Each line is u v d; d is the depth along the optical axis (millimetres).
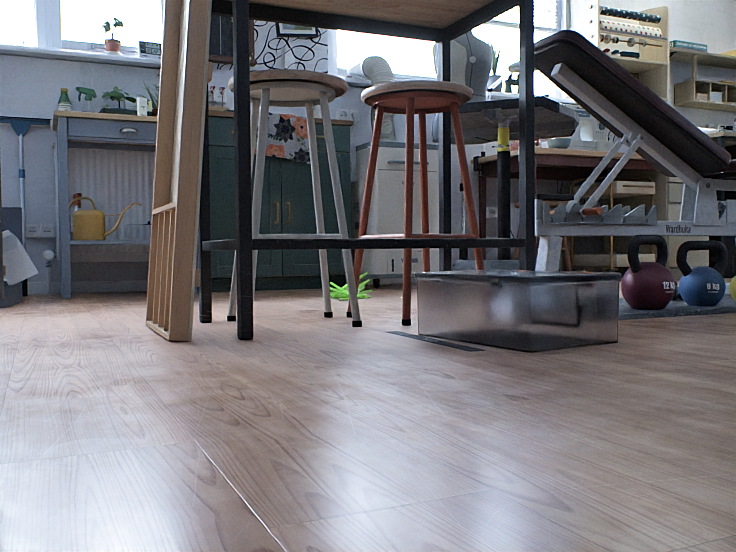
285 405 929
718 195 4466
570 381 1078
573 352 1376
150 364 1277
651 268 2173
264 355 1374
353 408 908
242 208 1605
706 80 4996
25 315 2299
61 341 1619
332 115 4063
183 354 1397
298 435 778
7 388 1063
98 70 3554
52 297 3208
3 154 3394
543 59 2250
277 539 498
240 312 1610
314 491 597
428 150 3764
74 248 3416
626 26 4608
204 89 1601
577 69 2216
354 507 559
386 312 2287
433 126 3994
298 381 1098
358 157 3785
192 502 573
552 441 744
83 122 3132
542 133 3298
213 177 3444
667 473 636
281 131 3528
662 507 553
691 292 2281
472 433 780
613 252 4367
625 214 2395
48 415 884
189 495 590
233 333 1745
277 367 1231
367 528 517
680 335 1624
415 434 778
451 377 1120
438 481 620
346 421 839
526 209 1918
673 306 2294
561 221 2208
